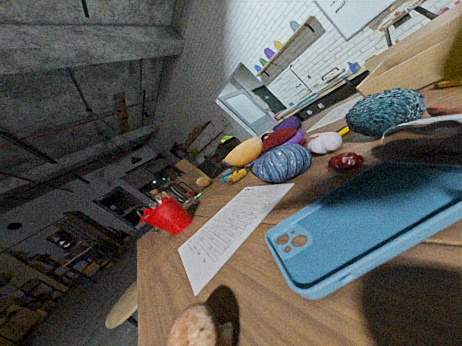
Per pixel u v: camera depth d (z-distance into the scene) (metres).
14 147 2.885
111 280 2.582
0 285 3.525
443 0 1.295
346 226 0.121
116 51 2.115
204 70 2.931
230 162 0.577
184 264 0.224
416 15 1.409
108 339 1.263
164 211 0.361
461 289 0.066
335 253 0.108
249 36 2.172
